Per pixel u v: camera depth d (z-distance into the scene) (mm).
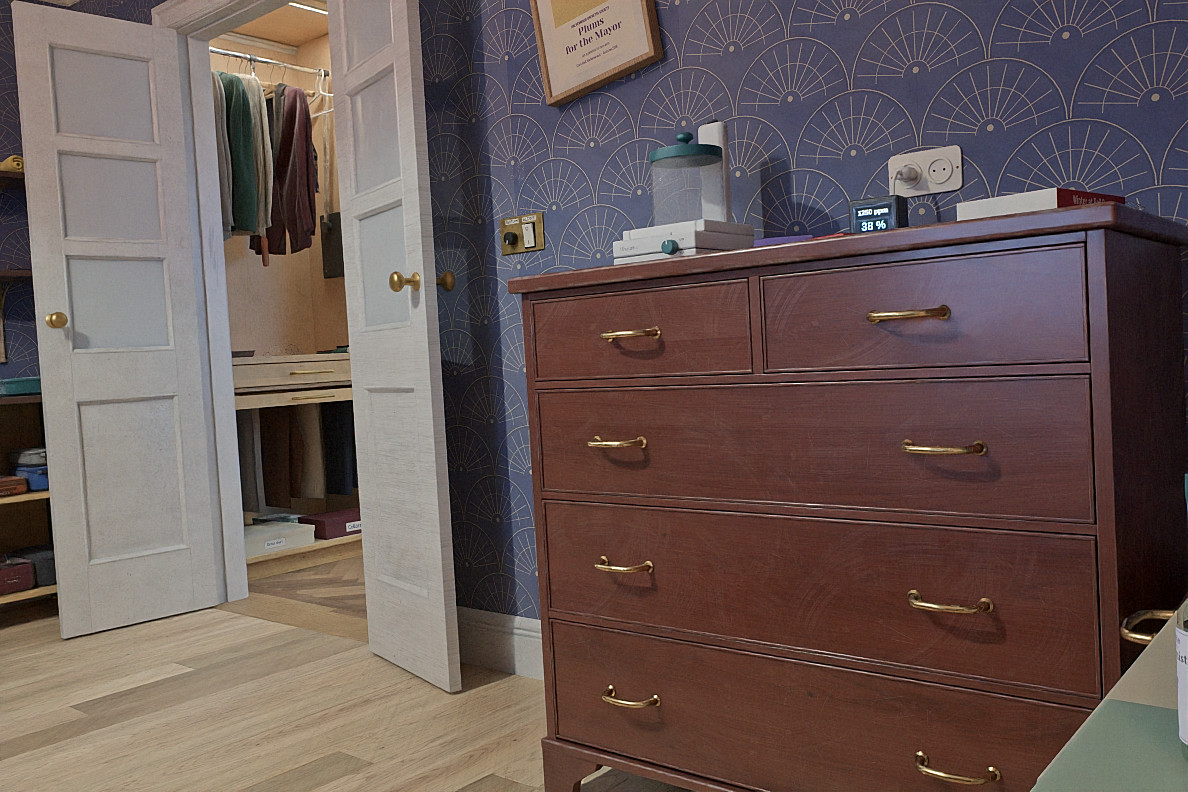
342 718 2402
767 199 2109
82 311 3325
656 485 1708
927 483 1407
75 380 3295
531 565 2621
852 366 1464
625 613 1771
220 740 2302
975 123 1828
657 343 1687
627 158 2335
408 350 2572
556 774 1891
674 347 1666
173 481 3525
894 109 1923
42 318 3228
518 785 1970
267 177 4121
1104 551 1265
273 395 4095
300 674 2768
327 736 2290
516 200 2569
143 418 3450
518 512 2639
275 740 2283
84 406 3326
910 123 1905
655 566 1721
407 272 2542
